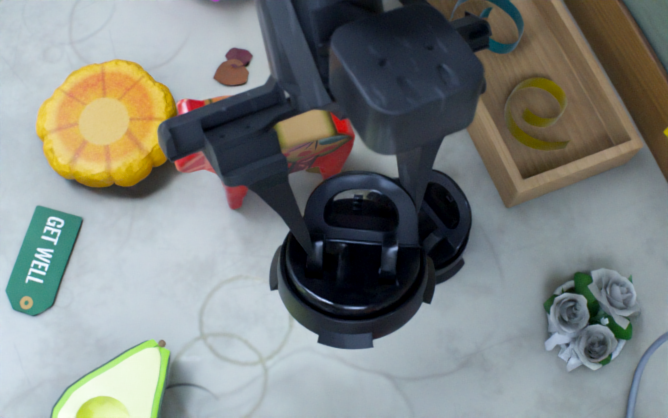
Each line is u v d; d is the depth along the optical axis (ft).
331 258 1.402
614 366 2.003
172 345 1.888
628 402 1.960
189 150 1.162
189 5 2.238
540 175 2.046
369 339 1.381
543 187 2.073
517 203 2.116
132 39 2.176
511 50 2.269
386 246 1.360
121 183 1.936
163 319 1.908
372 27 0.955
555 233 2.119
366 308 1.347
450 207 2.010
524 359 1.982
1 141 2.019
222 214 2.023
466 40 1.272
